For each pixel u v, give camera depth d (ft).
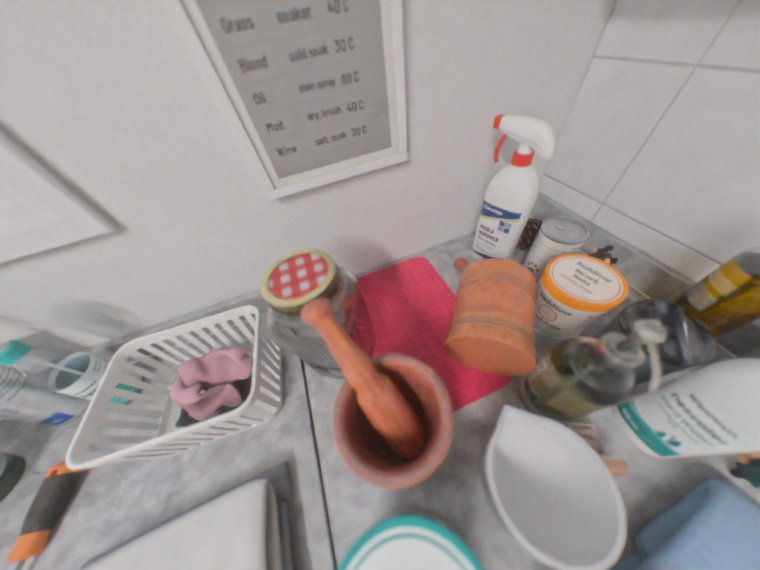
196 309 1.526
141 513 1.049
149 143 0.911
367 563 0.552
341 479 1.045
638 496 0.910
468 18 0.997
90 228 0.982
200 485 1.089
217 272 1.397
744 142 0.963
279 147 1.027
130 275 1.228
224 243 1.290
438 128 1.276
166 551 0.864
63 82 0.744
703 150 1.067
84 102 0.786
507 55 1.150
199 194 1.088
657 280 1.358
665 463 0.960
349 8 0.817
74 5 0.662
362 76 0.960
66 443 1.274
